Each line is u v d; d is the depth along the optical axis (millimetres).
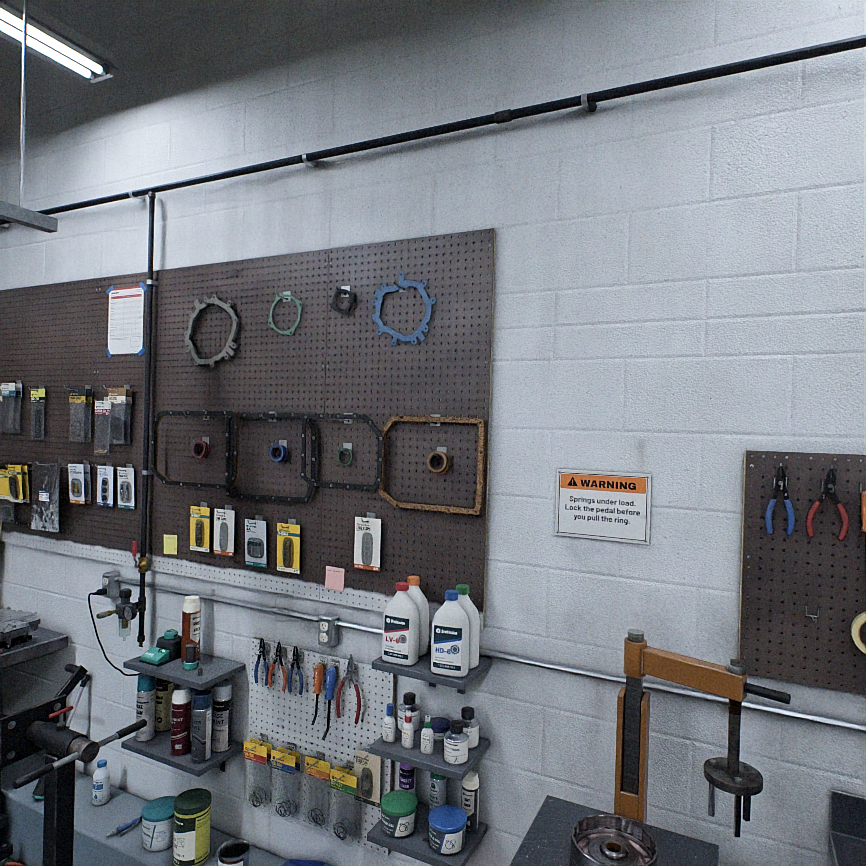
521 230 1839
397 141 1964
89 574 2703
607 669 1720
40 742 1856
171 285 2461
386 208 2046
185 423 2424
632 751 1550
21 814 2495
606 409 1725
